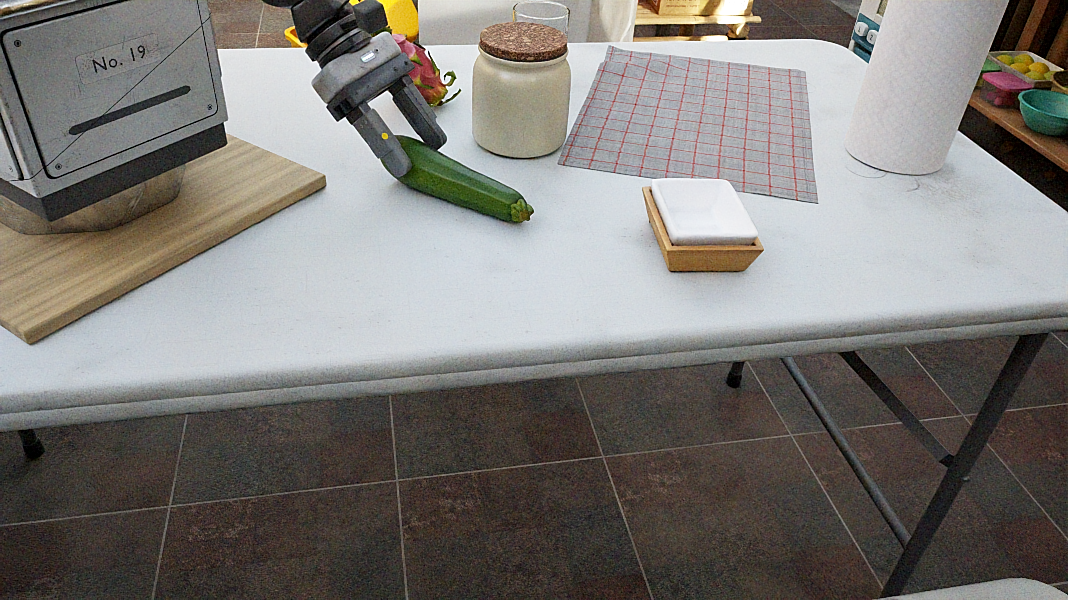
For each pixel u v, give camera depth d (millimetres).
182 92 764
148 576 1343
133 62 712
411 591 1347
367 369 696
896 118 981
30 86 646
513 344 720
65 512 1433
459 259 818
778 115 1135
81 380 656
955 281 835
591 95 1155
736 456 1623
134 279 745
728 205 853
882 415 1739
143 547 1386
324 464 1551
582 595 1358
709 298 789
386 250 824
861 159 1034
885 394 1150
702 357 765
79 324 709
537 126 965
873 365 1868
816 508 1530
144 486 1487
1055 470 1640
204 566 1363
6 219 784
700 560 1425
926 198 971
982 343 1954
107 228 796
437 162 883
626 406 1719
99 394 657
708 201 879
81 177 715
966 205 963
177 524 1426
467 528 1452
